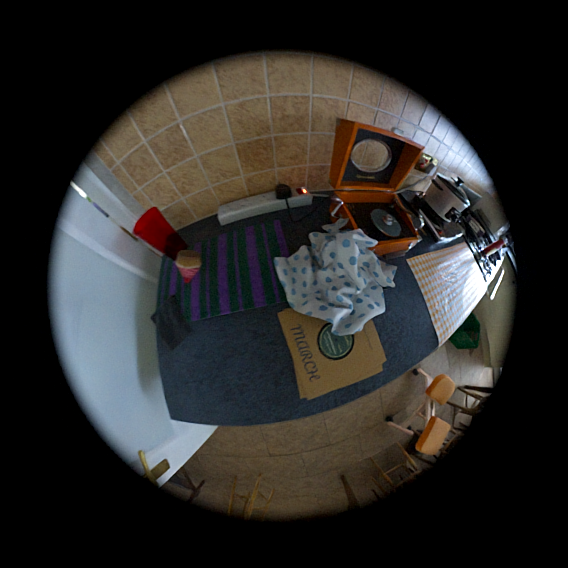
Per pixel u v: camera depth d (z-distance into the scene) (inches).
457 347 32.42
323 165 12.78
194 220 15.65
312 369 8.98
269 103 5.79
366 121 7.10
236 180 12.63
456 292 10.05
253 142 9.10
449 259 11.75
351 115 6.77
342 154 7.61
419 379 32.75
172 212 13.09
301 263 11.67
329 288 9.92
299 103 5.97
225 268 12.65
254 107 5.90
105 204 6.52
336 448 27.72
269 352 10.08
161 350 10.25
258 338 10.50
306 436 30.93
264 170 12.40
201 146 7.86
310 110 6.66
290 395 8.81
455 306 9.46
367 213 11.61
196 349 10.31
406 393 31.86
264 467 25.79
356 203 12.16
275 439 31.01
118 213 8.49
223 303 11.48
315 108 6.43
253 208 14.04
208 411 8.31
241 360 9.94
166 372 9.48
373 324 9.72
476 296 9.10
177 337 10.56
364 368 8.61
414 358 8.63
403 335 9.54
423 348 8.78
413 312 10.13
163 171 8.30
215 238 14.07
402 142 6.37
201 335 10.73
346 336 9.66
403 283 11.21
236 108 5.64
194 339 10.62
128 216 9.67
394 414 29.57
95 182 4.00
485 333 26.93
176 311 11.13
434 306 9.96
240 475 23.56
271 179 13.65
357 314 9.17
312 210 14.55
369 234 10.66
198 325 11.05
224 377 9.46
